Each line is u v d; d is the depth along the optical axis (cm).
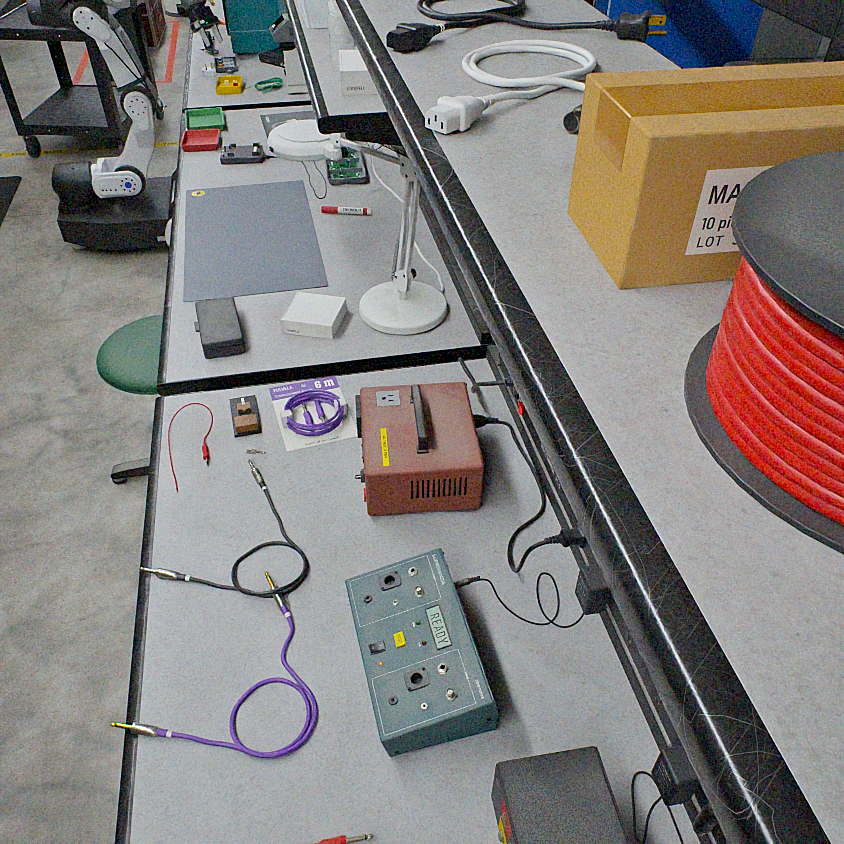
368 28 84.5
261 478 130.4
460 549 120.8
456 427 126.1
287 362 157.1
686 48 123.5
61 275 330.7
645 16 79.2
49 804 166.0
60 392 271.2
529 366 39.0
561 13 89.7
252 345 161.4
